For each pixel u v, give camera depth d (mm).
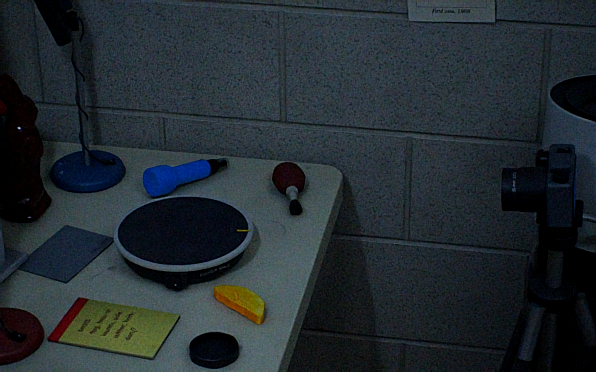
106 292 2110
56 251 2197
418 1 2261
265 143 2441
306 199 2324
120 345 1991
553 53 2265
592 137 2037
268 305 2078
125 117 2466
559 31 2245
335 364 2642
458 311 2535
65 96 2467
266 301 2086
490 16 2247
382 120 2378
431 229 2464
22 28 2418
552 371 2134
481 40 2277
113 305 2071
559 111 2077
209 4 2336
